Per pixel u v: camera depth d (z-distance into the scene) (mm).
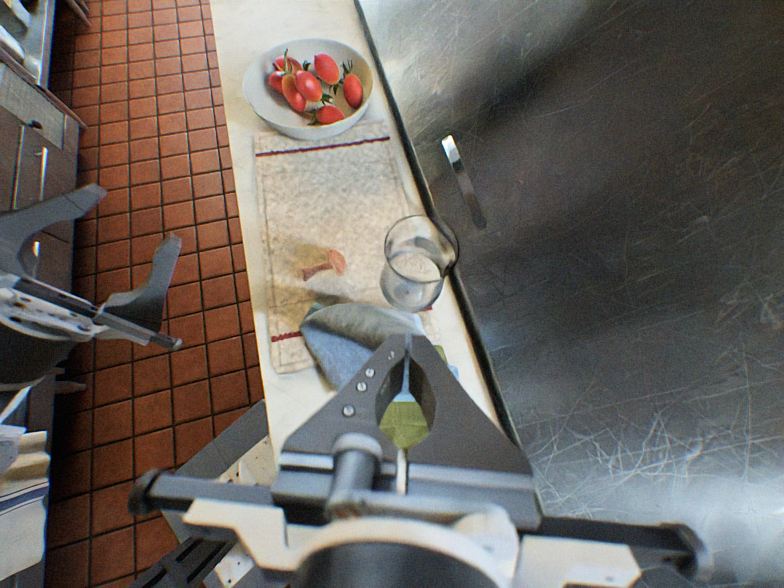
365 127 433
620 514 260
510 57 369
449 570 61
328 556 65
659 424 258
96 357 1199
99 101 1600
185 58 1719
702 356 253
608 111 313
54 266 1091
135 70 1676
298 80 383
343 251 371
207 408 1158
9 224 181
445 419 111
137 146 1519
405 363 158
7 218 180
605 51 323
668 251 274
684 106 285
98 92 1617
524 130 347
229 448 700
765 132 258
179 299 1285
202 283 1312
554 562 79
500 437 104
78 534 1021
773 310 239
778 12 267
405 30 447
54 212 189
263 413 726
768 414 232
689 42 292
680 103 287
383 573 59
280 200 390
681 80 290
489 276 339
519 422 303
